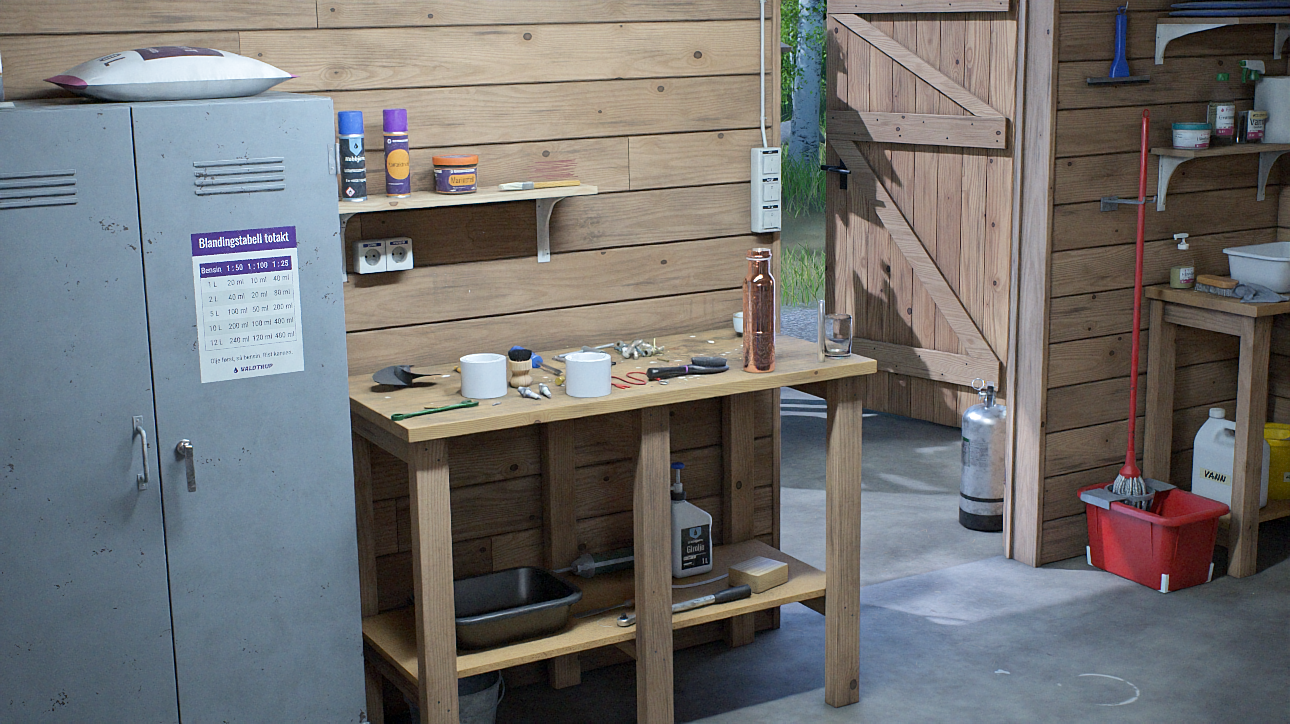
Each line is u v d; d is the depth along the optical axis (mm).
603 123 4140
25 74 3450
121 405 3219
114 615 3283
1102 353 5139
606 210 4186
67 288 3131
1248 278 5084
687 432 4424
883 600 4887
